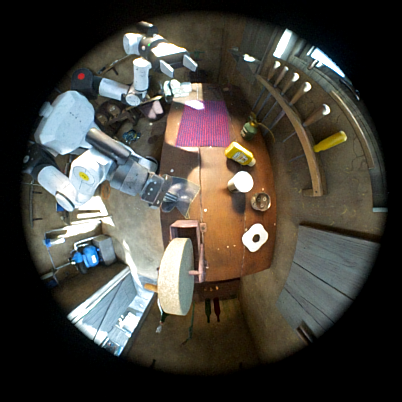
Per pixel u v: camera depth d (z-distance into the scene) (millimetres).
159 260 1102
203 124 378
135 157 524
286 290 163
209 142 368
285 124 225
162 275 108
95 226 979
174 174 358
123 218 1153
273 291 241
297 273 155
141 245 1119
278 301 166
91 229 871
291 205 271
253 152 369
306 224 190
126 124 1330
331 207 103
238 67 284
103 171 102
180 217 343
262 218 343
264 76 178
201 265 197
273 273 297
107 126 1007
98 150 86
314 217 161
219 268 323
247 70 234
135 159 529
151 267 1084
